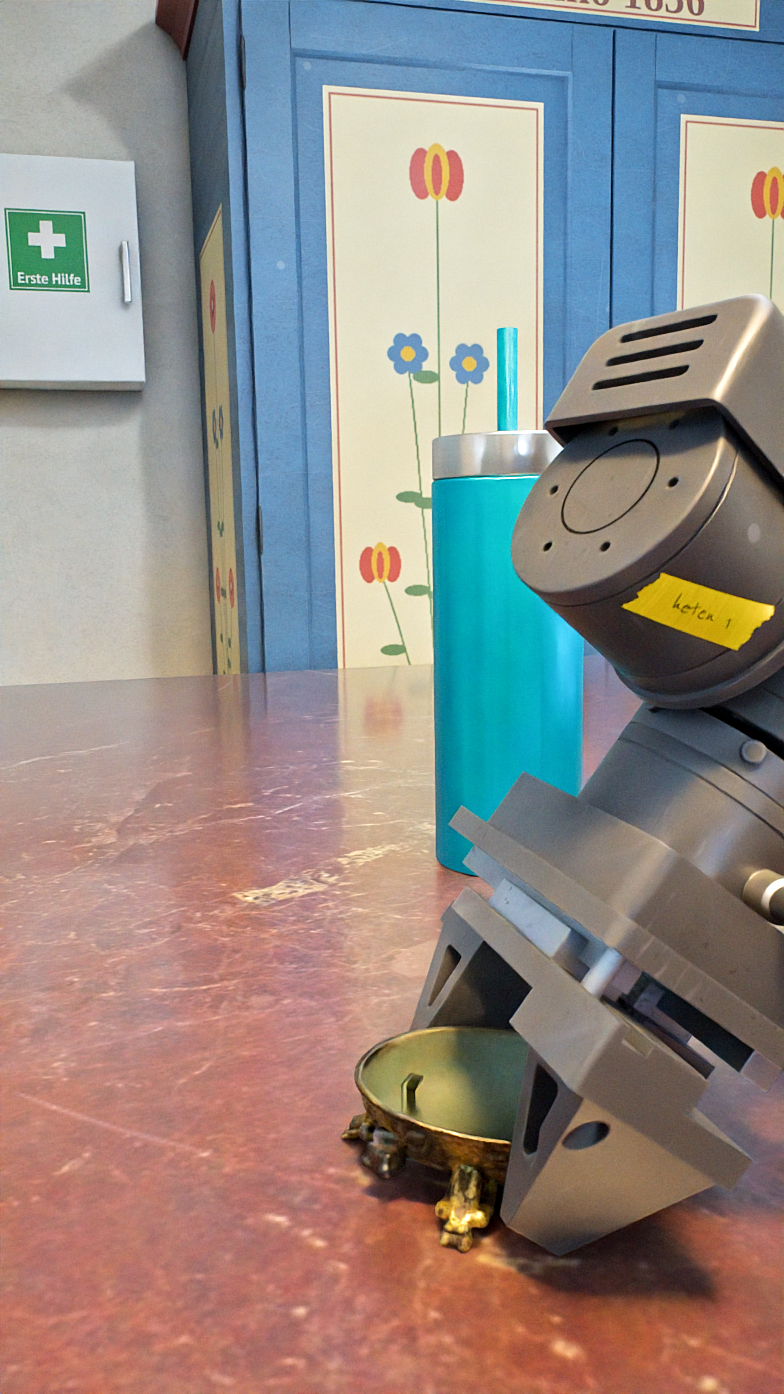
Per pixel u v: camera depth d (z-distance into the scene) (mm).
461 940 330
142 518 2070
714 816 260
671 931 242
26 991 406
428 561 1677
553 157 1639
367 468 1633
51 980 416
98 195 1857
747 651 245
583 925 237
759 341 228
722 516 228
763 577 237
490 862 307
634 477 243
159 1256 255
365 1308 236
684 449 236
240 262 1563
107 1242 261
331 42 1532
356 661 1672
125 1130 310
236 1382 217
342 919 475
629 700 1058
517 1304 237
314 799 691
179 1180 285
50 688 1231
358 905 492
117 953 442
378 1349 225
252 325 1565
